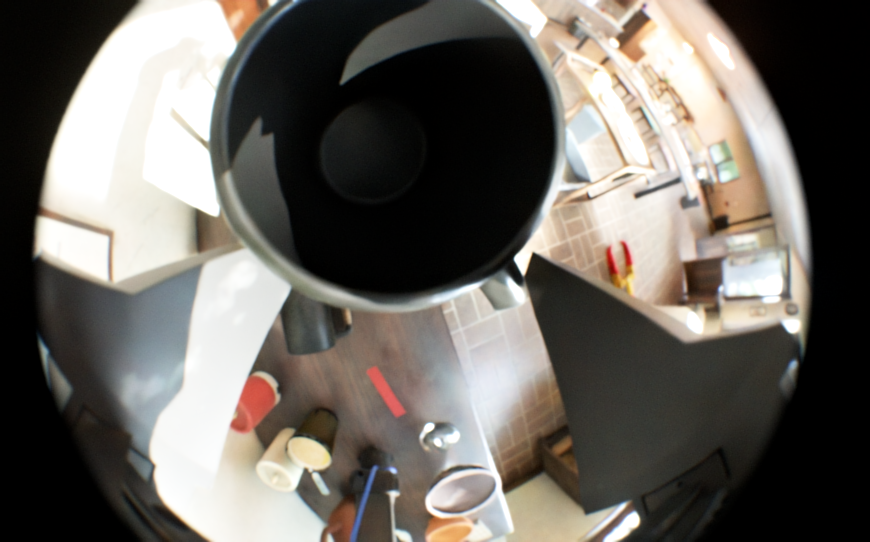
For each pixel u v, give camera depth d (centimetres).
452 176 9.7
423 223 9.0
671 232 195.6
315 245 5.3
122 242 12.5
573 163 140.4
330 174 11.6
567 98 172.5
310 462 24.4
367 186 12.5
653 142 218.0
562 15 188.7
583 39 122.1
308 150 9.5
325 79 5.9
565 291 5.3
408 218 10.2
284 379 34.6
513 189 5.9
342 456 34.8
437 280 5.4
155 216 21.0
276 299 5.7
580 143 148.7
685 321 66.1
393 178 12.8
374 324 38.4
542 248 144.7
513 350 135.3
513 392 133.3
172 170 18.7
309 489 32.1
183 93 17.0
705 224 271.0
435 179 11.5
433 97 8.6
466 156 8.6
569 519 67.1
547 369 138.8
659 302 174.4
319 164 11.0
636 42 202.6
